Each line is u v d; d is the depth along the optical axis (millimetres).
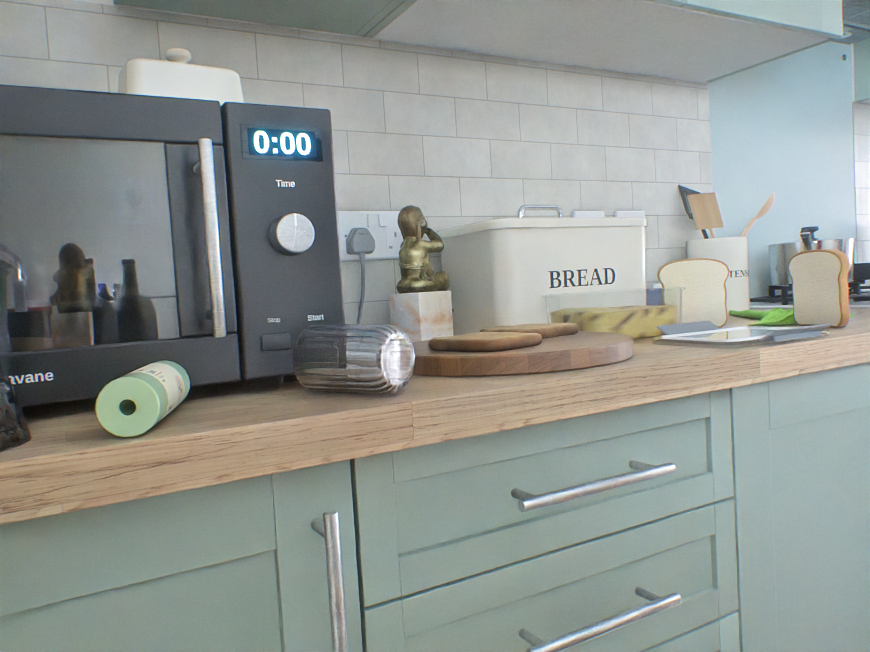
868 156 1993
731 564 855
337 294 732
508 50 1337
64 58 999
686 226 1631
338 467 601
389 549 626
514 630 705
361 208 1228
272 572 582
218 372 673
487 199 1357
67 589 501
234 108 677
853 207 1962
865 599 1013
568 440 726
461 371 723
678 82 1611
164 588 540
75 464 466
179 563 538
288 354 707
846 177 1944
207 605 556
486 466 686
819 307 1030
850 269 1539
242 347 687
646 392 725
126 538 519
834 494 972
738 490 860
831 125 1906
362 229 1192
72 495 465
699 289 1128
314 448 548
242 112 681
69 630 508
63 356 608
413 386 675
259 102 1137
